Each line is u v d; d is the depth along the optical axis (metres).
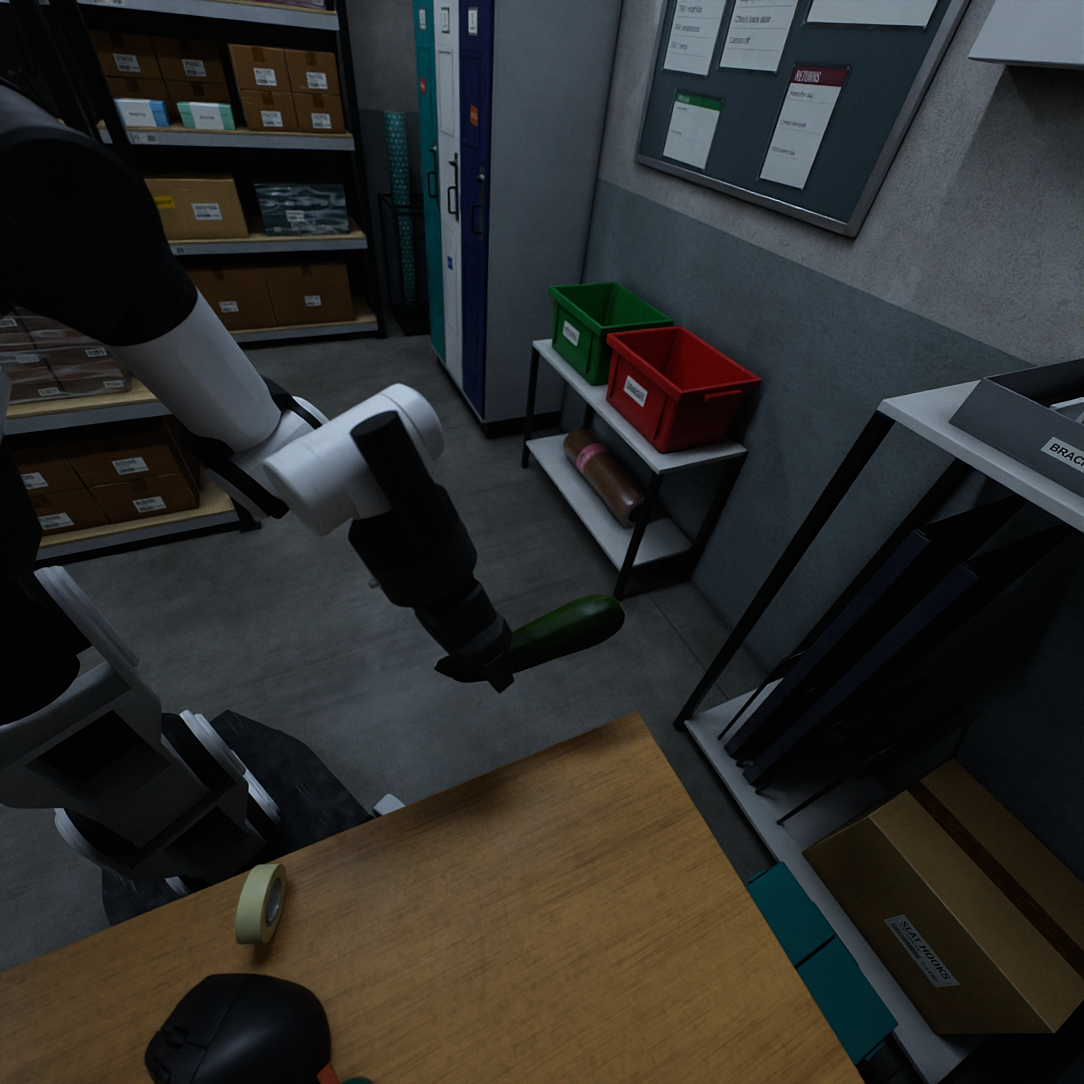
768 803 1.328
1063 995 0.854
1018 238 0.889
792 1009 0.422
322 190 2.713
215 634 1.648
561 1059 0.391
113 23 2.353
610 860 0.490
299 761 1.223
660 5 1.475
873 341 1.151
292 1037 0.365
